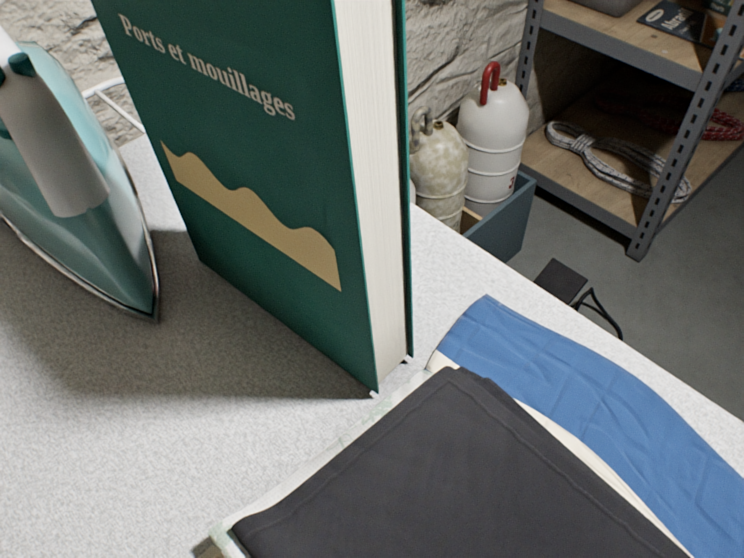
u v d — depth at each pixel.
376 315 0.314
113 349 0.394
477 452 0.323
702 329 1.433
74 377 0.382
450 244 0.441
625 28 1.292
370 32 0.205
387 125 0.239
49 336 0.402
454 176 1.174
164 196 0.484
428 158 1.153
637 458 0.336
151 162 0.511
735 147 1.685
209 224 0.377
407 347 0.368
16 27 0.674
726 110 1.790
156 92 0.308
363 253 0.268
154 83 0.303
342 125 0.216
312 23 0.193
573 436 0.345
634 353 0.381
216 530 0.299
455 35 1.251
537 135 1.746
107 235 0.381
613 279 1.536
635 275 1.541
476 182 1.353
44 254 0.439
